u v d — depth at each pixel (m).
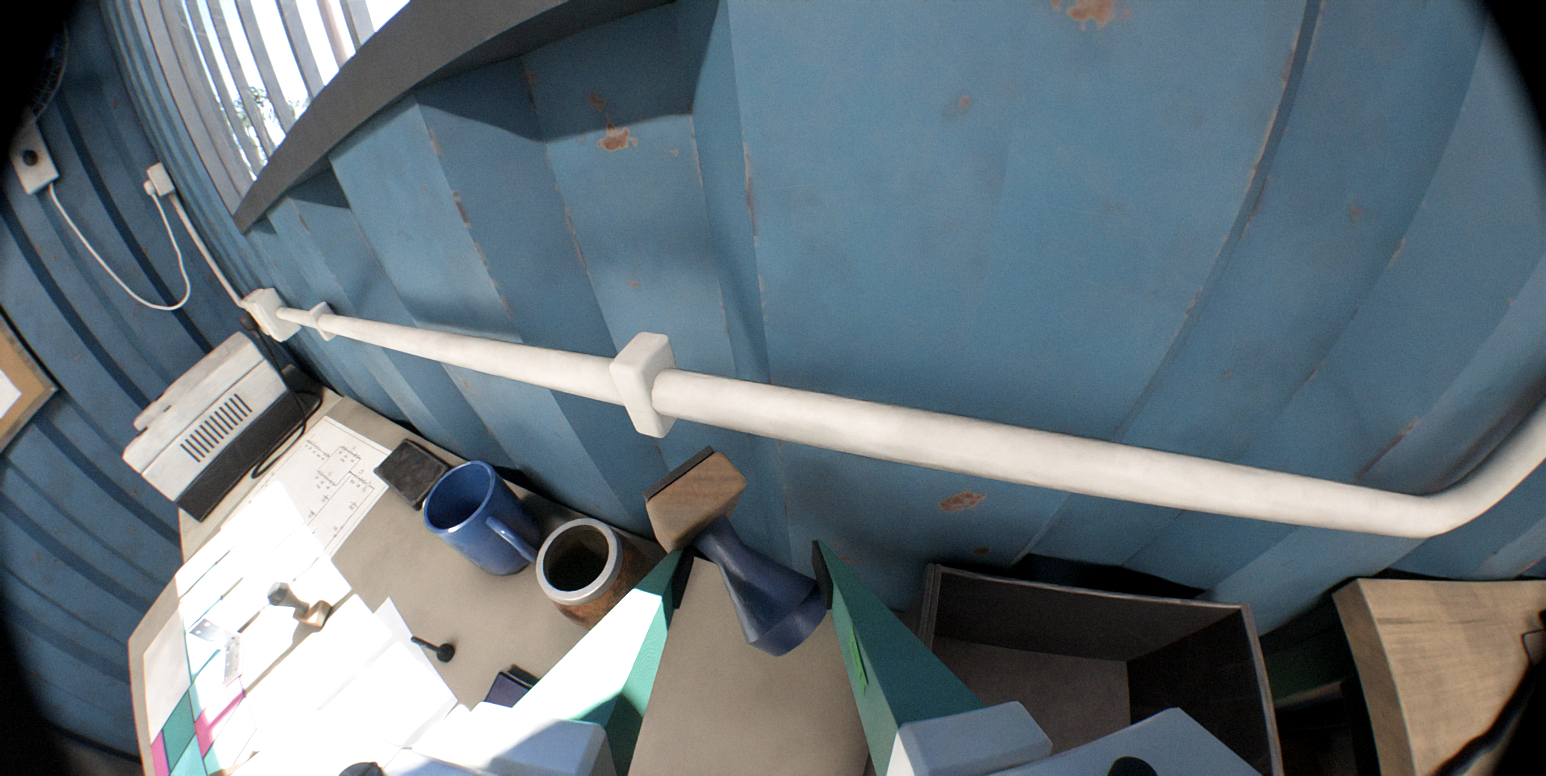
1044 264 0.096
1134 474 0.103
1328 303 0.081
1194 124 0.058
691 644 0.282
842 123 0.090
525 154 0.153
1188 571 0.176
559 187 0.169
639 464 0.308
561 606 0.238
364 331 0.241
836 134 0.093
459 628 0.282
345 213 0.236
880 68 0.078
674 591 0.106
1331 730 0.306
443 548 0.346
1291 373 0.104
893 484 0.185
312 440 0.493
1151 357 0.100
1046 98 0.070
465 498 0.326
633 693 0.064
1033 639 0.227
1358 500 0.070
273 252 0.312
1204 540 0.164
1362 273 0.068
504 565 0.310
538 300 0.198
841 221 0.109
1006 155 0.082
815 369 0.152
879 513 0.205
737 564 0.122
